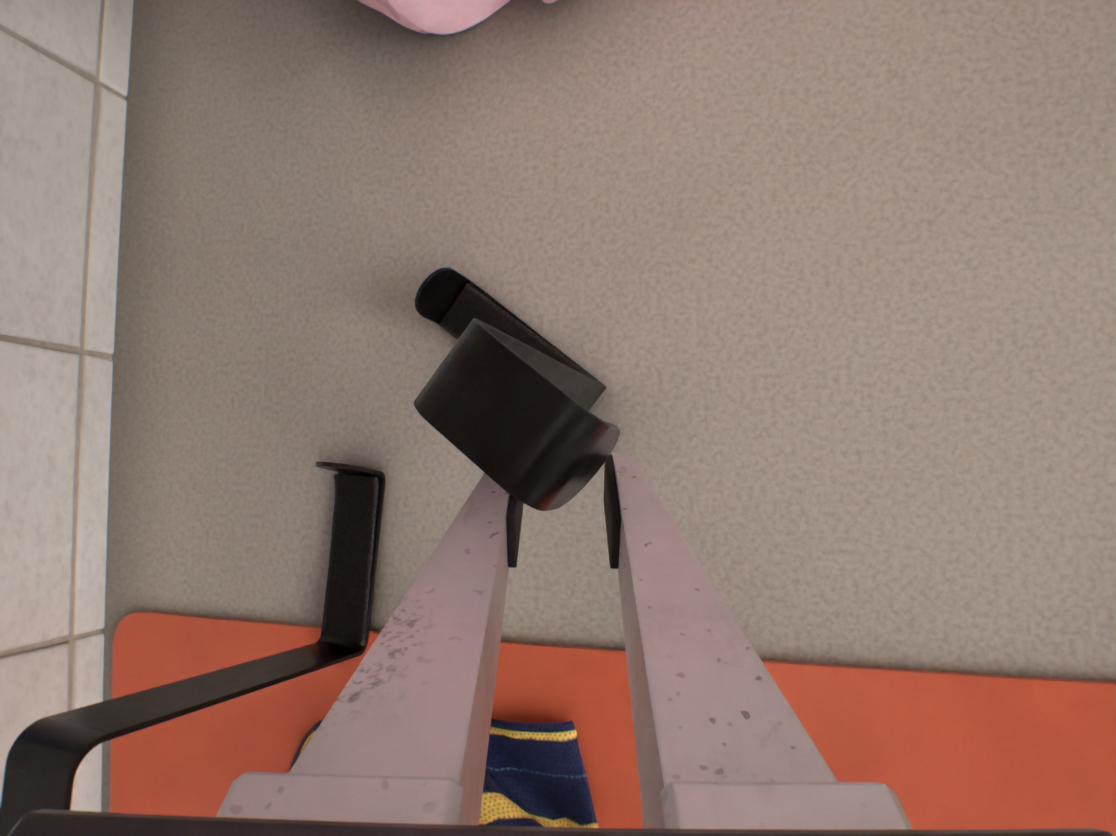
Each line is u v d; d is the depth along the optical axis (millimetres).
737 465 277
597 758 284
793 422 272
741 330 280
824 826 76
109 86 386
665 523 147
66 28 359
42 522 344
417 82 334
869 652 258
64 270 358
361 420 332
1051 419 244
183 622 354
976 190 256
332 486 335
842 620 262
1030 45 253
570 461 153
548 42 314
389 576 322
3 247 328
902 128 266
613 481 169
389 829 60
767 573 271
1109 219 242
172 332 372
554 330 305
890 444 260
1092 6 248
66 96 359
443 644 110
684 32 295
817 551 266
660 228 293
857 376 266
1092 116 246
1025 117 253
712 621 116
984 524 249
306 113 354
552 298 306
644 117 298
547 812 285
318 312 344
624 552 144
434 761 89
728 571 276
